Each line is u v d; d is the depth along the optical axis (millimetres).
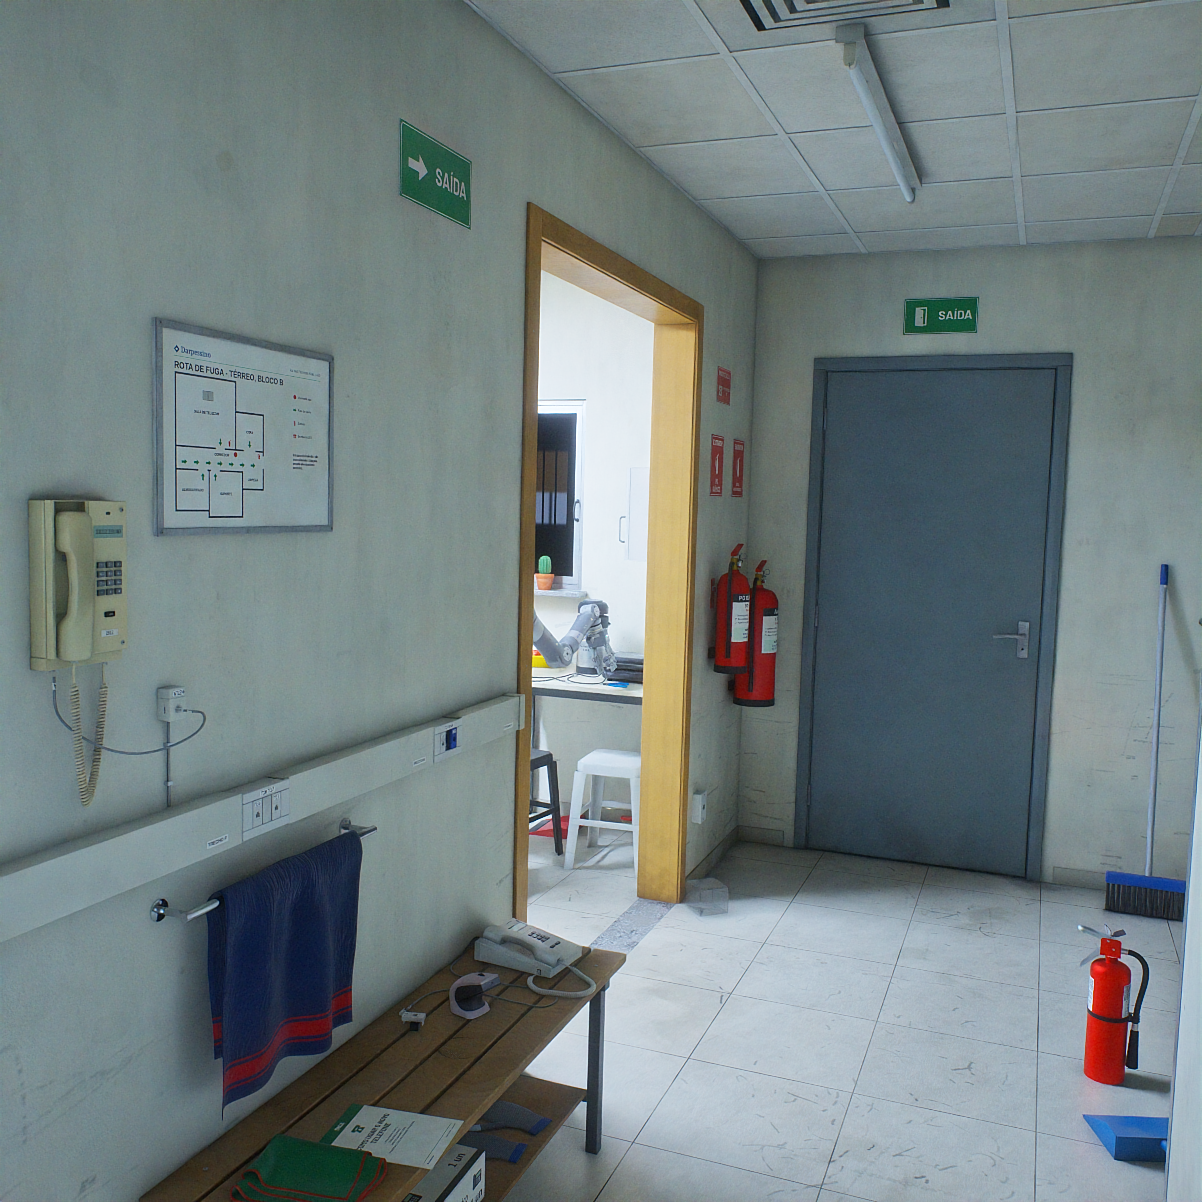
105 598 1558
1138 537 4484
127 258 1611
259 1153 1870
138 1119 1728
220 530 1810
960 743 4790
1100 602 4551
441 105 2389
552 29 2594
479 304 2595
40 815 1524
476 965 2621
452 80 2426
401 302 2288
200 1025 1847
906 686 4855
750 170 3649
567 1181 2550
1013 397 4617
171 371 1695
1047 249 4530
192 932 1816
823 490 4924
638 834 4608
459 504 2560
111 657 1589
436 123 2375
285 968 1945
